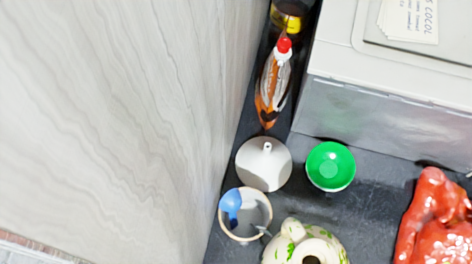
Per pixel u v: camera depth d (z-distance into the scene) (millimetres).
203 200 702
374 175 993
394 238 959
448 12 781
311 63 747
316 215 971
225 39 533
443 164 975
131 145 267
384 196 981
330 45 755
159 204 385
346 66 746
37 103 150
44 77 151
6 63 128
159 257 443
